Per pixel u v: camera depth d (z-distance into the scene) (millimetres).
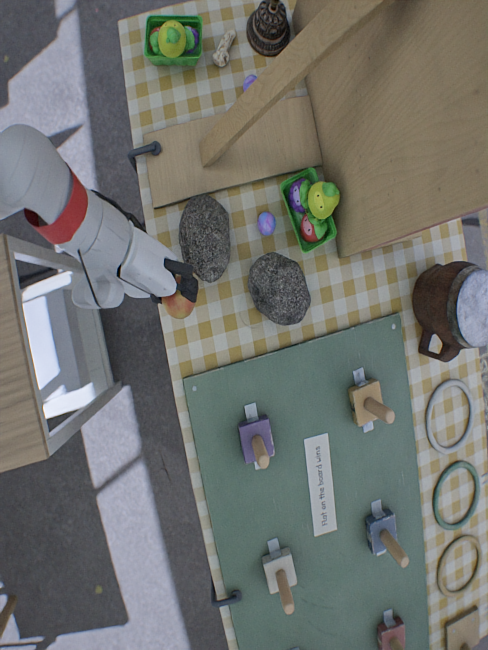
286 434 753
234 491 747
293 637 768
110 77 1419
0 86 1372
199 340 745
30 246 844
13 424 727
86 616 1464
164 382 1473
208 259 663
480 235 1584
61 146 1409
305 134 741
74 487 1449
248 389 744
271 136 735
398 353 771
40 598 1443
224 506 746
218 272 691
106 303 480
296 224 726
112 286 474
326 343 756
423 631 800
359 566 777
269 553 757
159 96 725
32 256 849
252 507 751
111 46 1415
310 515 763
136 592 1483
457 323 615
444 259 789
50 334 1186
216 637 1520
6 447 726
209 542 757
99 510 1460
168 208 733
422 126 393
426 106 376
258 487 751
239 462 746
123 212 526
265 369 746
